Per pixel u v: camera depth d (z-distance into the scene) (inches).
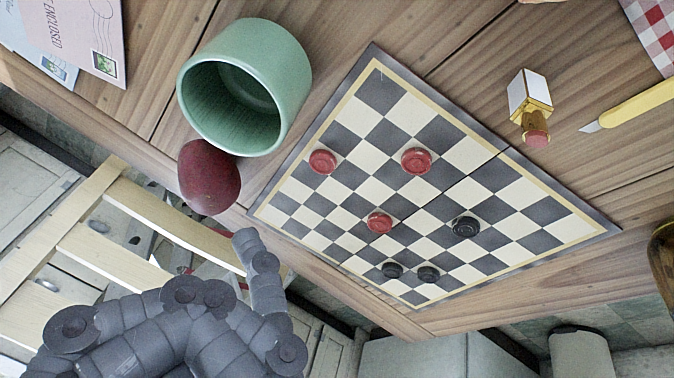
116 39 13.63
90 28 13.59
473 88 11.73
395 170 14.78
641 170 12.17
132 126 17.40
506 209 14.68
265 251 8.18
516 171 13.30
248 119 13.21
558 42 10.18
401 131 13.41
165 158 18.44
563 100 11.25
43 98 17.68
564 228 14.57
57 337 4.48
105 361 4.43
